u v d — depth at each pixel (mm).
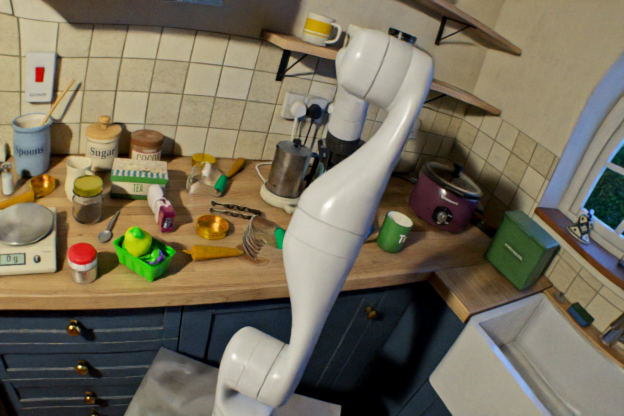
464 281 1077
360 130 833
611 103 1152
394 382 1260
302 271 458
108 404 949
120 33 927
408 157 1647
